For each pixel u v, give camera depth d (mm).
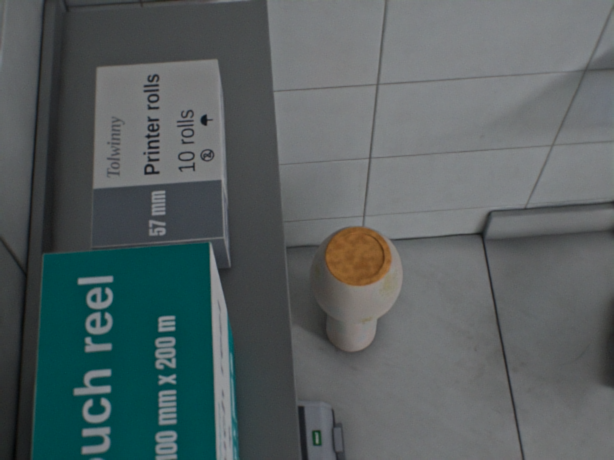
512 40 1218
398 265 1384
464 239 1733
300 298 1678
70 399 598
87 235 886
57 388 601
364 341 1600
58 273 638
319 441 1449
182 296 631
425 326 1654
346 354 1630
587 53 1257
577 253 1720
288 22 1147
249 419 805
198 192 834
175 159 849
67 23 1003
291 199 1562
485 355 1629
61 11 1002
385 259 1363
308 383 1606
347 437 1563
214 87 886
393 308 1670
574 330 1650
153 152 853
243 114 950
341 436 1498
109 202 829
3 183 791
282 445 795
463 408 1586
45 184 878
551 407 1587
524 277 1697
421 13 1153
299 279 1695
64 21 1005
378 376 1612
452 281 1694
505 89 1319
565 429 1569
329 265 1358
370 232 1383
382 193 1570
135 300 629
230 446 695
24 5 903
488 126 1405
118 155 851
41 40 961
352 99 1310
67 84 967
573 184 1598
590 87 1332
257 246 881
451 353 1631
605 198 1660
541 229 1709
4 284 774
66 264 641
